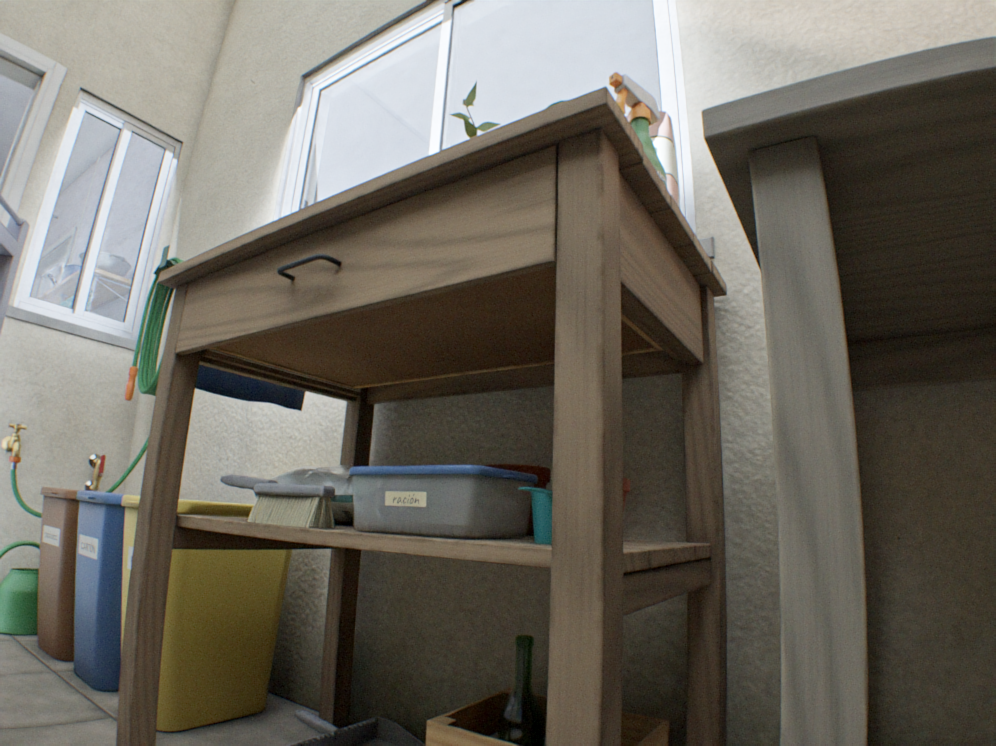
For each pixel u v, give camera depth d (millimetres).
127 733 816
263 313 828
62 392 1940
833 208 458
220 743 1045
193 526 916
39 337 1886
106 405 2074
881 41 912
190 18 2468
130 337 2192
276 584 1302
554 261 561
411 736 1103
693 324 866
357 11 1923
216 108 2421
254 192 2013
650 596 589
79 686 1239
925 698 691
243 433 1707
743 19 1075
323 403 1523
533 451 1129
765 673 816
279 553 1314
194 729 1097
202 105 2515
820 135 370
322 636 1337
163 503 921
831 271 346
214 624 1161
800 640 310
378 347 970
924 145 366
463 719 817
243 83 2320
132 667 841
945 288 592
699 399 892
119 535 1295
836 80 342
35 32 1869
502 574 1106
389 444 1352
